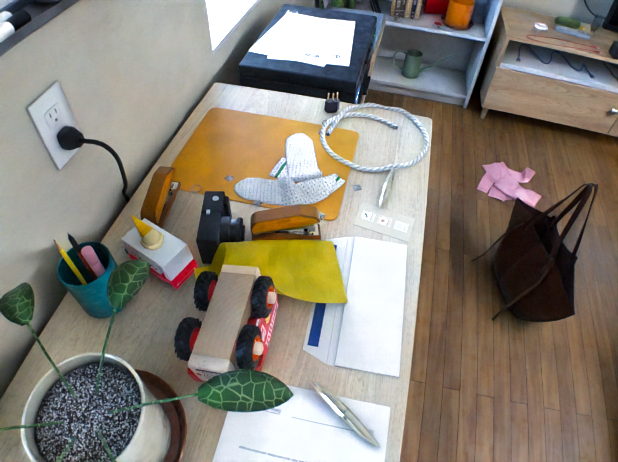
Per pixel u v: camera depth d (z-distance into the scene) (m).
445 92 2.264
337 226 0.759
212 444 0.517
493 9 1.922
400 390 0.570
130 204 0.780
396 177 0.846
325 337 0.619
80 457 0.398
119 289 0.462
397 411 0.551
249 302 0.539
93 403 0.433
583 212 1.813
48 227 0.610
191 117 0.959
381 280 0.682
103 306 0.603
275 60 1.057
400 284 0.678
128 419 0.427
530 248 1.361
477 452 1.169
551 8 2.048
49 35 0.525
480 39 1.993
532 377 1.319
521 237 1.406
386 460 0.510
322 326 0.631
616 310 1.484
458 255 1.640
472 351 1.379
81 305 0.602
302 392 0.565
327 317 0.641
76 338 0.602
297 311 0.646
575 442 1.179
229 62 1.175
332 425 0.537
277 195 0.795
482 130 2.176
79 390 0.442
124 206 0.810
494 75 1.992
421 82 2.318
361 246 0.726
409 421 1.229
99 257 0.632
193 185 0.813
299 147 0.889
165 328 0.620
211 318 0.520
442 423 1.225
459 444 1.184
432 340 1.404
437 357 1.364
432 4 2.101
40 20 0.422
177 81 0.909
